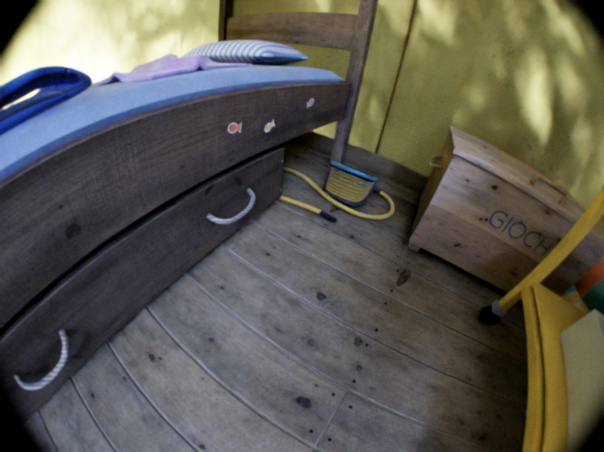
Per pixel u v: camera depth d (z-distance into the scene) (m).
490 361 0.431
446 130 0.814
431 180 0.780
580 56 0.309
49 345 0.197
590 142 0.437
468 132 0.763
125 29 0.573
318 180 0.980
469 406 0.348
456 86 0.690
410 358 0.451
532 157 0.643
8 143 0.118
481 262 0.591
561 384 0.189
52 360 0.201
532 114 0.563
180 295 0.492
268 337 0.457
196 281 0.531
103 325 0.308
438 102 0.769
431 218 0.621
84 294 0.259
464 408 0.346
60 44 0.371
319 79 0.675
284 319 0.496
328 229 0.754
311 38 0.791
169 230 0.401
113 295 0.318
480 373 0.408
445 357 0.447
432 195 0.605
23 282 0.151
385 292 0.585
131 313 0.371
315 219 0.777
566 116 0.468
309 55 0.933
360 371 0.420
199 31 0.895
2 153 0.111
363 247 0.712
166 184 0.348
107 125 0.226
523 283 0.402
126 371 0.328
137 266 0.356
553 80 0.438
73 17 0.348
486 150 0.557
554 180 0.616
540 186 0.442
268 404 0.350
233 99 0.390
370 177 0.796
